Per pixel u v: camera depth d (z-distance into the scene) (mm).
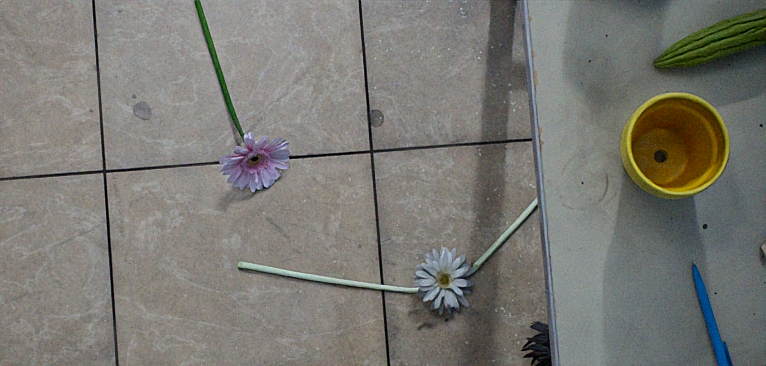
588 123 1715
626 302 1699
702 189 1611
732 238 1704
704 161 1659
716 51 1690
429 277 2406
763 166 1711
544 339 2388
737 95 1717
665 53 1704
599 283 1700
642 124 1670
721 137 1626
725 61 1720
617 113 1716
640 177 1613
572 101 1717
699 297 1692
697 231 1705
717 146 1640
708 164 1646
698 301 1699
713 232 1705
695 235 1705
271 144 2395
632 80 1719
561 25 1724
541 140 1713
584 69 1720
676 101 1636
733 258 1702
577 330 1696
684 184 1659
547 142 1713
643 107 1618
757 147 1712
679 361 1693
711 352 1694
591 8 1725
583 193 1708
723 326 1696
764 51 1721
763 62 1720
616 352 1694
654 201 1708
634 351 1694
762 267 1702
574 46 1722
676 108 1649
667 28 1723
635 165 1613
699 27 1723
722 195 1708
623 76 1719
